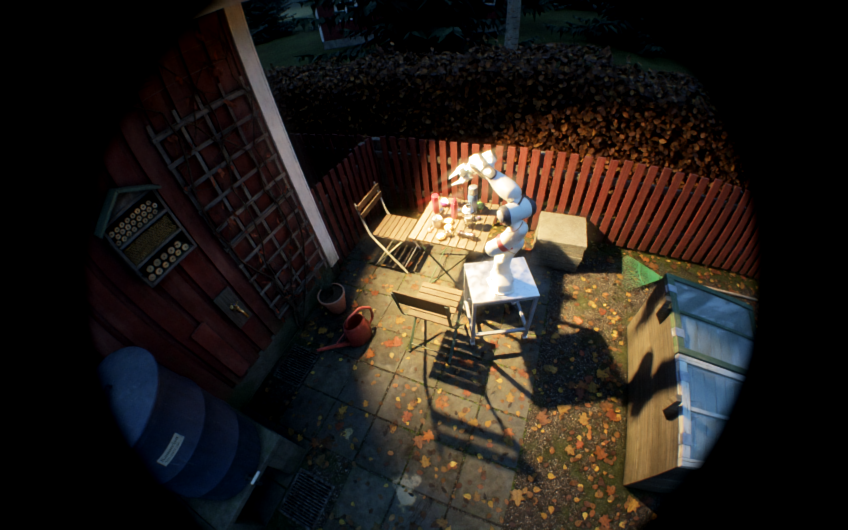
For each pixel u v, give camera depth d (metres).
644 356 1.972
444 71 3.005
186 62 1.352
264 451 1.690
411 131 3.663
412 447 2.028
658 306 1.789
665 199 2.471
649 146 2.732
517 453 1.924
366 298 2.975
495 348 2.469
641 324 2.160
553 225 2.891
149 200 1.324
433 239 2.383
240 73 1.684
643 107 2.521
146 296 1.474
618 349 2.327
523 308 2.705
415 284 3.029
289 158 2.222
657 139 2.658
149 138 1.307
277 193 2.222
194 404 1.250
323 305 2.714
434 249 3.350
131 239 1.272
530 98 2.882
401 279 3.097
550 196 2.936
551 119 2.919
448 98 3.423
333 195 2.882
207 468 1.243
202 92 1.457
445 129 3.479
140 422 0.936
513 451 1.936
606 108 2.655
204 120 1.581
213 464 1.277
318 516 1.765
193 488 1.207
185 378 1.386
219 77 1.567
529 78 2.786
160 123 1.339
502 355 2.422
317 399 2.325
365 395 2.314
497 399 2.189
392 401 2.262
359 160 3.151
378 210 3.766
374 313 2.840
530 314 2.173
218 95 1.598
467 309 2.519
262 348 2.403
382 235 2.899
